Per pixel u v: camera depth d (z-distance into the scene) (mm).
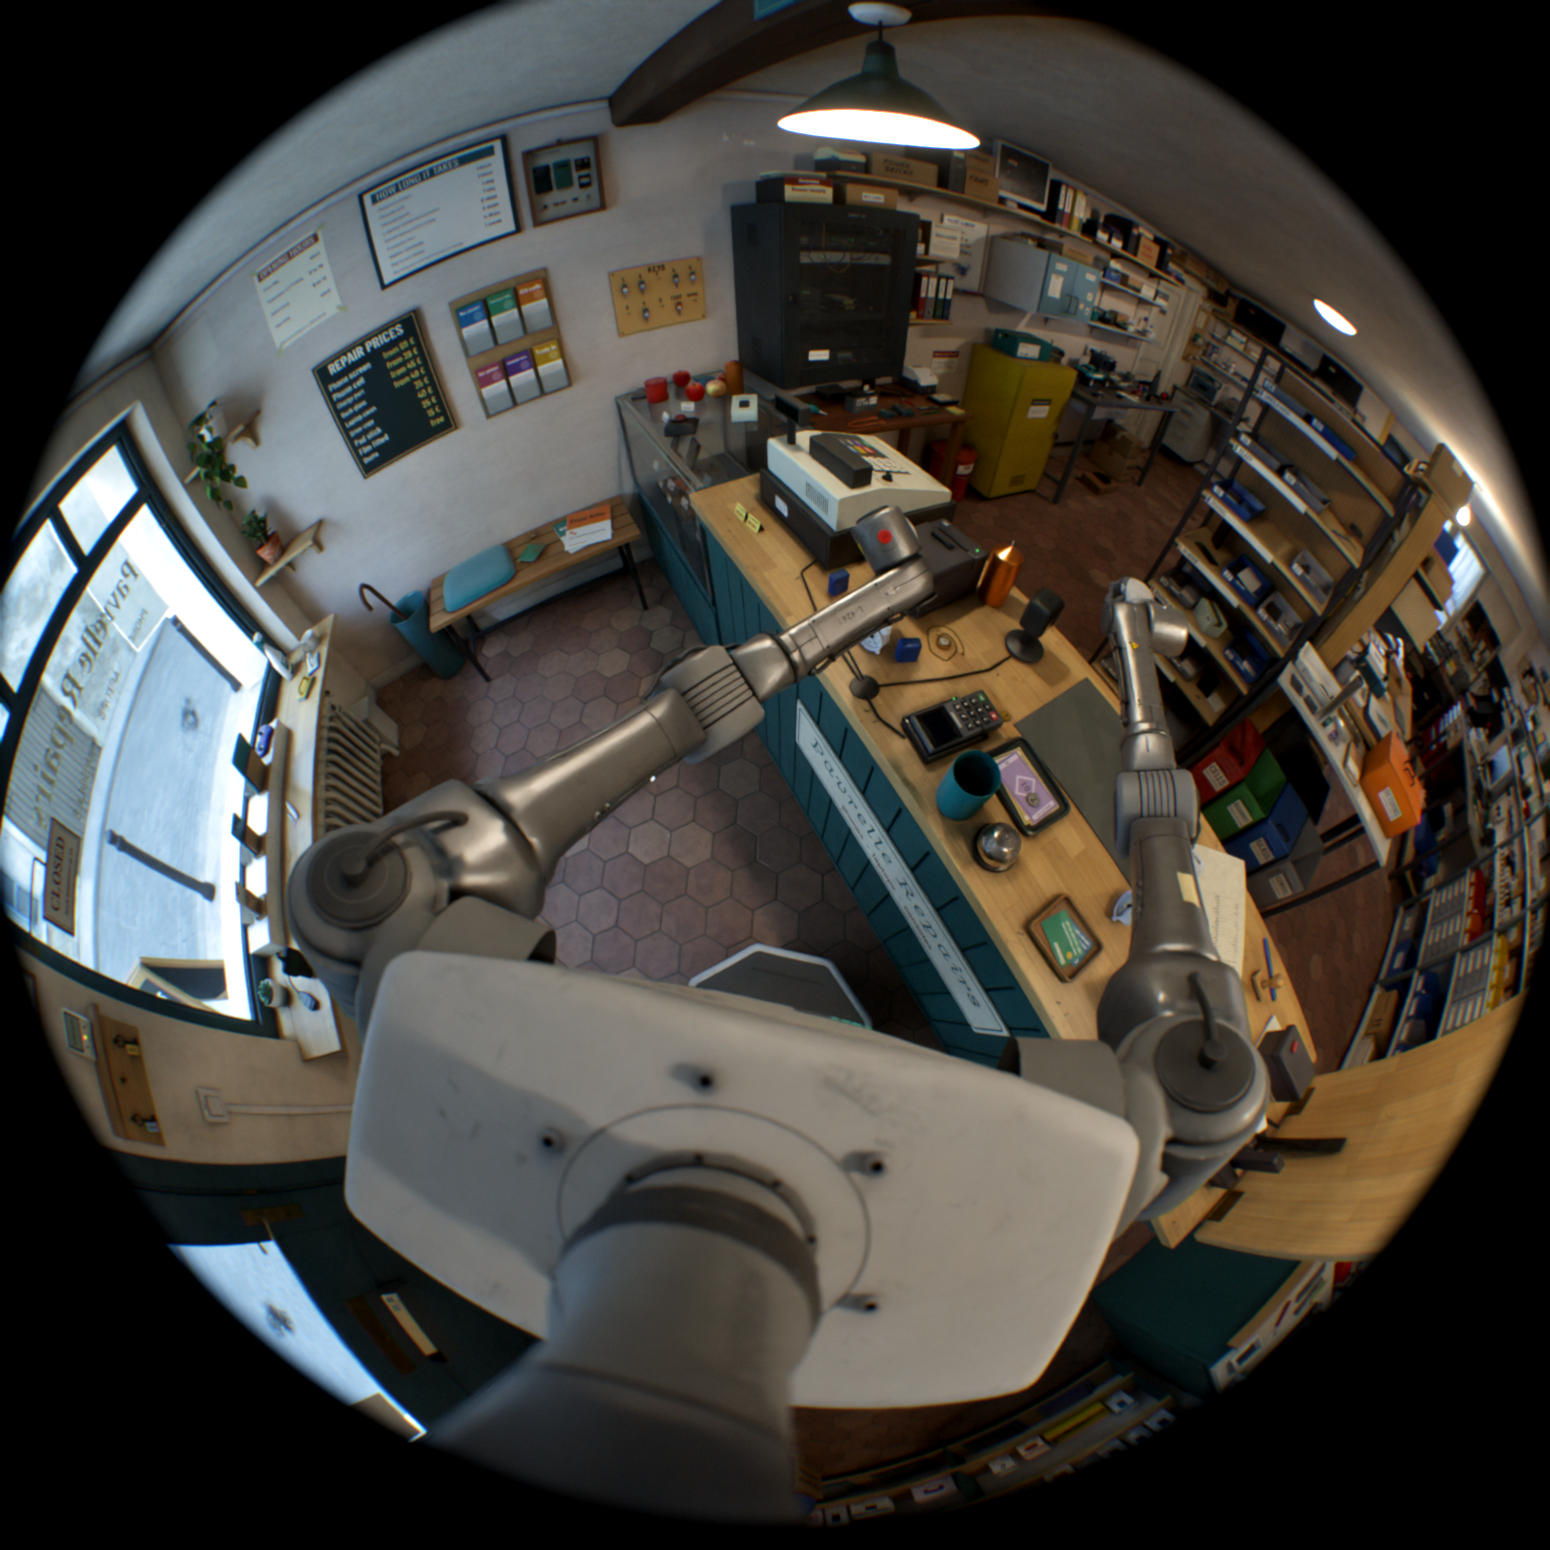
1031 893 703
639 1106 121
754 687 531
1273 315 1527
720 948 1550
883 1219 100
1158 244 1281
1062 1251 83
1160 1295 446
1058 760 816
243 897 763
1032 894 702
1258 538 965
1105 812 762
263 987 715
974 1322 71
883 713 872
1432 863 1022
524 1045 129
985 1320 71
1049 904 692
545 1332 65
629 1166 110
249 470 899
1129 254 1391
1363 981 1084
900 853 1000
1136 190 769
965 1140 113
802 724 1236
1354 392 1145
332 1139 619
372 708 1791
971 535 2598
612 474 1999
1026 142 745
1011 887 710
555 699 2053
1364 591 778
